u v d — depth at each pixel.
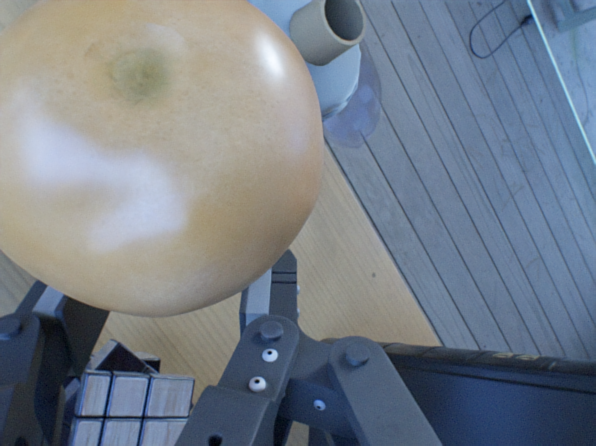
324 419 0.108
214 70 0.079
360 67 1.416
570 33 2.102
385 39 1.482
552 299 1.868
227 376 0.099
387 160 1.447
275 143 0.082
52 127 0.073
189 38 0.080
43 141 0.073
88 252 0.079
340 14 0.199
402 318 0.436
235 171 0.079
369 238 0.422
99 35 0.078
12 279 0.274
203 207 0.078
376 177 1.418
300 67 0.092
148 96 0.078
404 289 0.440
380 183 1.425
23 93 0.074
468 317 1.593
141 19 0.080
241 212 0.081
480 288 1.637
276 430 0.111
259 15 0.091
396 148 1.472
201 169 0.077
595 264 2.066
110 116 0.075
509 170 1.780
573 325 1.942
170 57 0.080
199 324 0.332
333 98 0.209
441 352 0.292
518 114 1.840
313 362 0.108
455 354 0.283
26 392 0.096
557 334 1.868
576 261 1.985
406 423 0.090
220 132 0.077
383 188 1.430
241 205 0.080
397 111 1.486
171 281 0.081
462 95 1.665
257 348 0.105
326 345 0.113
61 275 0.083
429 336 0.453
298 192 0.088
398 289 0.436
